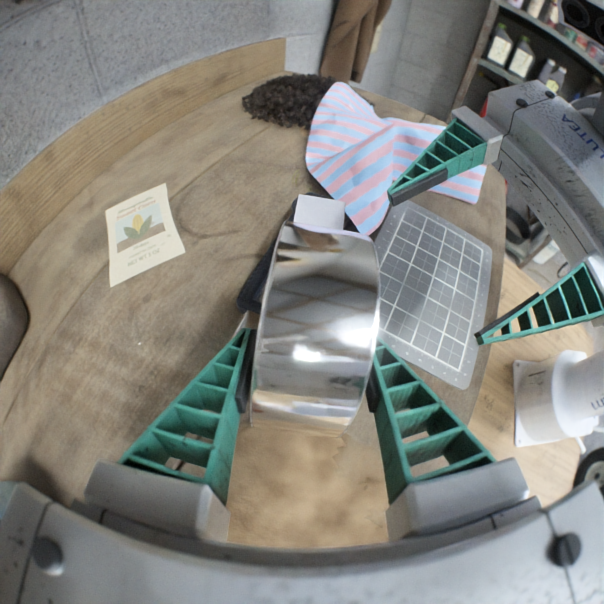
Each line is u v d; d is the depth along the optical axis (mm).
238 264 238
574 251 81
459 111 102
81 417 165
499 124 93
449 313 226
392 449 57
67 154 228
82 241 242
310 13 441
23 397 160
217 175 292
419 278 240
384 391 70
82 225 253
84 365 185
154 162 304
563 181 73
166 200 267
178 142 326
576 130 62
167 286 224
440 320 222
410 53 1077
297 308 71
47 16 80
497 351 327
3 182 175
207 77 349
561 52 494
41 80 142
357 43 589
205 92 370
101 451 156
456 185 281
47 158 203
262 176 293
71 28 122
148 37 228
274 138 334
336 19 481
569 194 73
